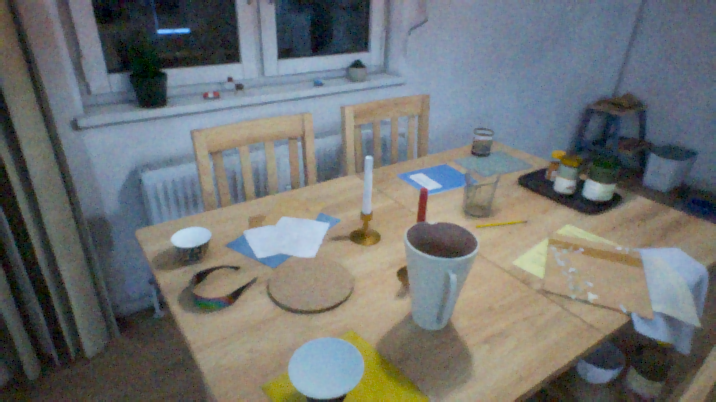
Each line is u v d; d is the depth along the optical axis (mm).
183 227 1232
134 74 1671
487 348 880
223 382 791
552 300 1014
